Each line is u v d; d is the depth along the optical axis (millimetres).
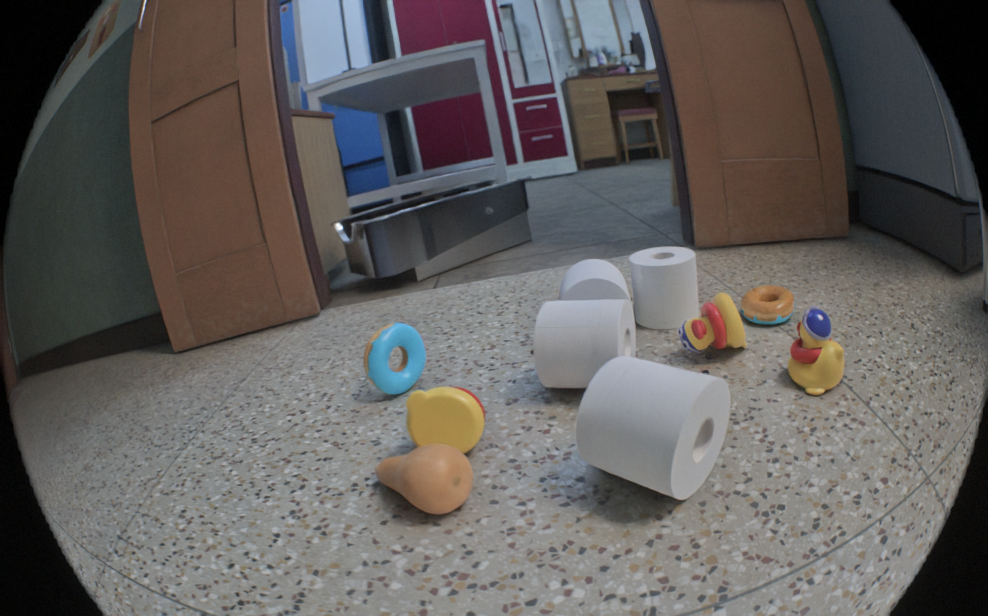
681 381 366
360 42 2743
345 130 3291
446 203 1270
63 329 1233
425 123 3284
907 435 314
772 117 914
